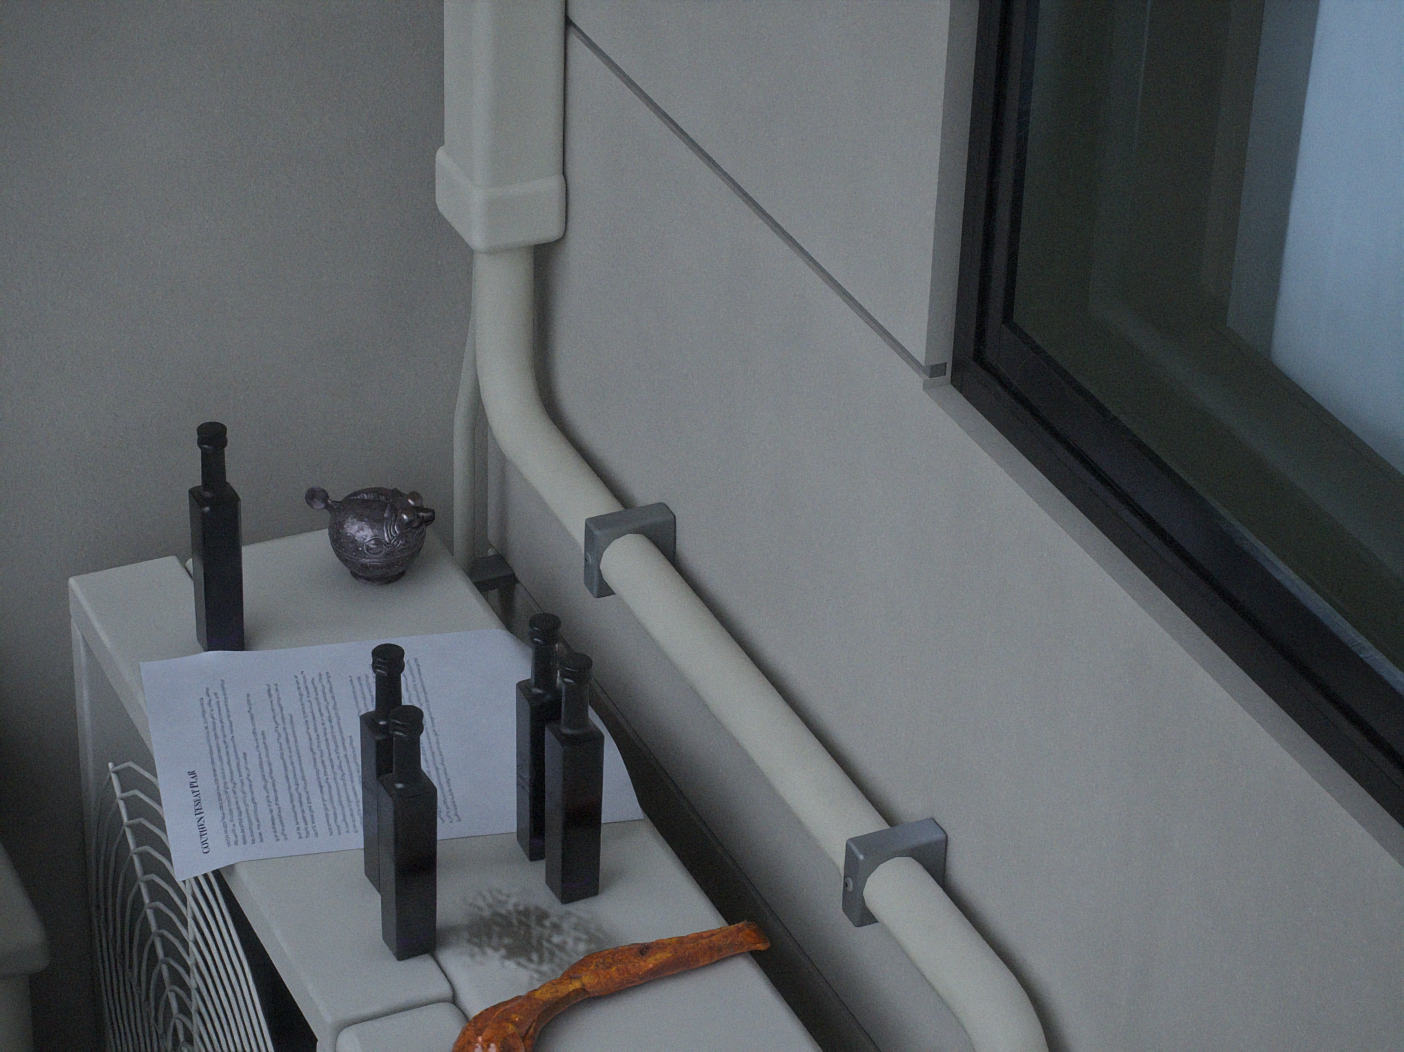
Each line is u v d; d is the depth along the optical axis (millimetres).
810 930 2309
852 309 2079
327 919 2171
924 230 1979
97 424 2529
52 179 2425
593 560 2367
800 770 2161
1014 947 2051
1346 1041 1747
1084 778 1936
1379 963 1707
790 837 2308
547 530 2596
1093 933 1961
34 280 2456
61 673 2615
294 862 2216
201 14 2412
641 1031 2095
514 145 2399
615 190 2360
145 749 2533
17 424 2503
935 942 2034
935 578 2050
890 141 1995
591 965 2114
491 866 2218
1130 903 1917
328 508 2464
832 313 2103
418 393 2626
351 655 2399
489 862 2222
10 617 2575
